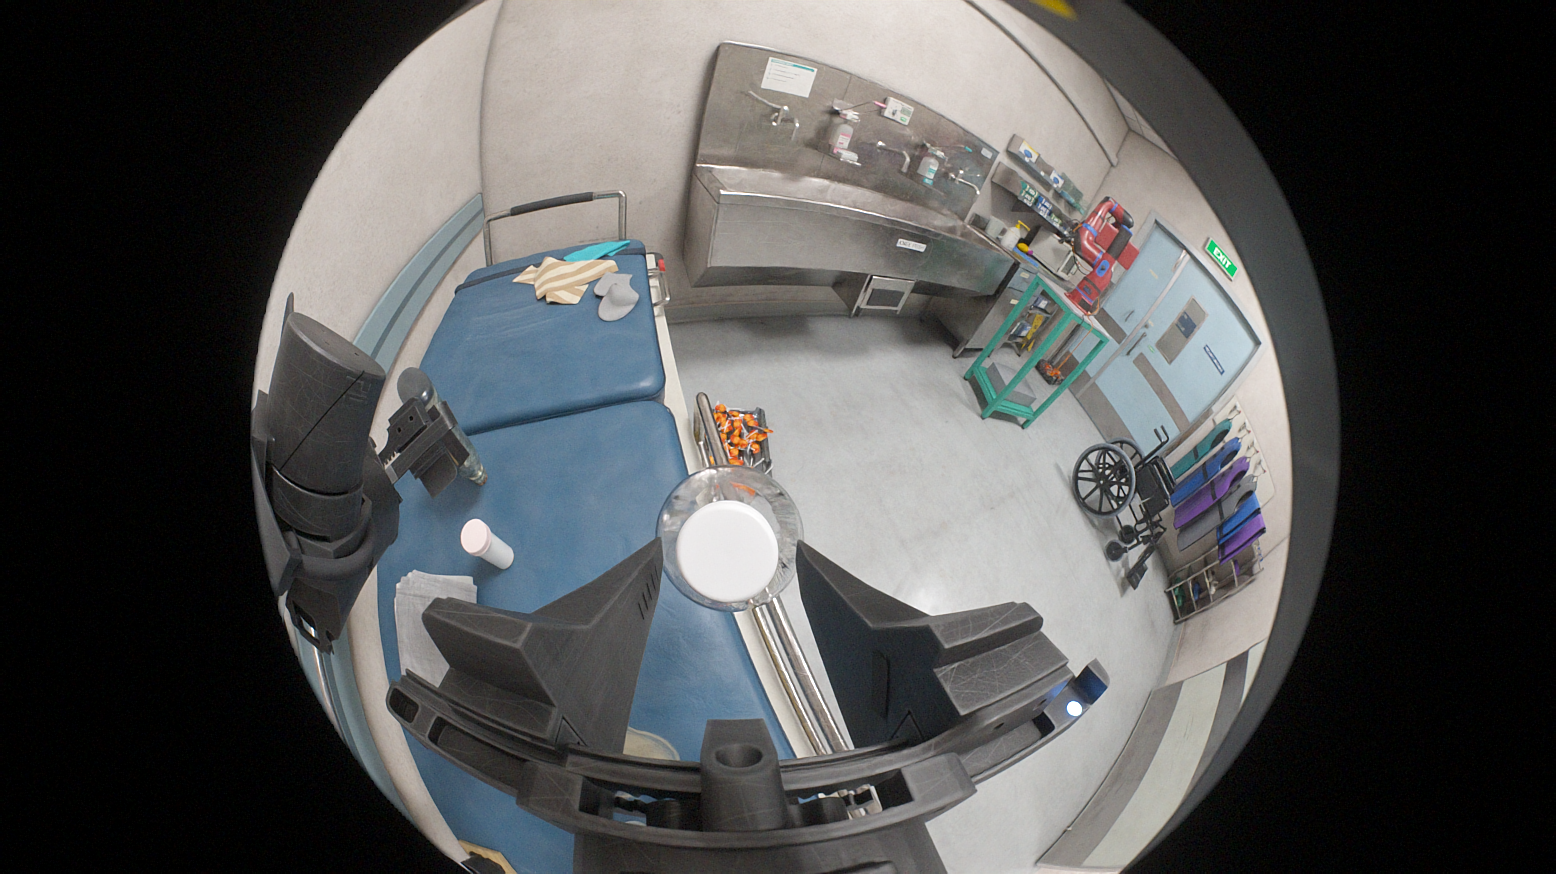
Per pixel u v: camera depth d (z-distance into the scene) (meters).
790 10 0.546
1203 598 1.205
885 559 1.274
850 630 0.076
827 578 0.092
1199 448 1.293
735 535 0.090
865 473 1.498
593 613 0.061
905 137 1.178
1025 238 2.131
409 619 0.173
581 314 0.562
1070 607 1.308
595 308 0.581
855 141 1.158
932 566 1.300
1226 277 0.805
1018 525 1.552
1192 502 1.412
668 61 0.643
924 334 2.412
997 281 1.661
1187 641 1.027
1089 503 1.854
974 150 1.288
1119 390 2.281
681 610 0.334
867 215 1.073
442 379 0.386
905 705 0.051
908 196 1.505
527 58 0.323
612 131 0.816
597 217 1.106
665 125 0.894
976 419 1.969
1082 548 1.581
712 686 0.292
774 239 1.049
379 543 0.064
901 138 1.181
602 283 0.626
